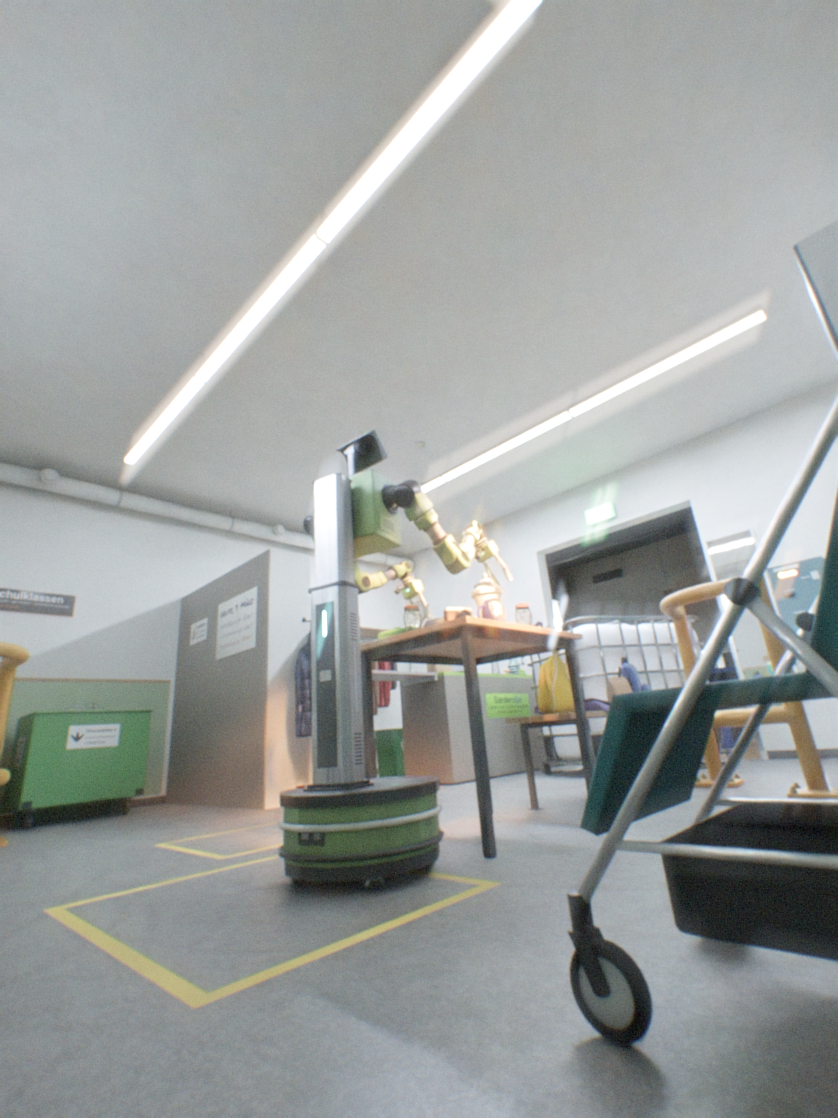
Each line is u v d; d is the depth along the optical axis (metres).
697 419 4.939
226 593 4.748
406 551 7.800
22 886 1.873
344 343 3.648
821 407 4.554
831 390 4.526
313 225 2.804
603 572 14.226
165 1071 0.698
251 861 1.980
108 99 2.201
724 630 0.677
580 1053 0.664
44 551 4.744
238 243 2.870
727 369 4.255
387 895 1.408
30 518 4.743
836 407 0.637
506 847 1.870
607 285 3.342
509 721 2.763
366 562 7.503
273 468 5.197
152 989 0.949
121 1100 0.645
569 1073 0.628
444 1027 0.749
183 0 1.931
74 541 4.940
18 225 2.681
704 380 4.371
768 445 4.790
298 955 1.050
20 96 2.168
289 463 5.129
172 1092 0.653
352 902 1.371
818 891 0.582
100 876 1.934
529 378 4.169
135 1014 0.861
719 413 4.870
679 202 2.841
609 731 0.778
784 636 0.630
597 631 4.136
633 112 2.403
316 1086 0.642
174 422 4.359
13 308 3.160
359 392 4.172
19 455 4.642
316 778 1.643
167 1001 0.898
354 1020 0.787
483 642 2.391
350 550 1.906
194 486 5.420
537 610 6.190
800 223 3.022
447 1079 0.635
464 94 2.283
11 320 3.243
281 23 2.013
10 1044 0.798
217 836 2.650
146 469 5.030
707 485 5.101
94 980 1.009
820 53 2.241
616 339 3.821
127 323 3.335
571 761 4.204
